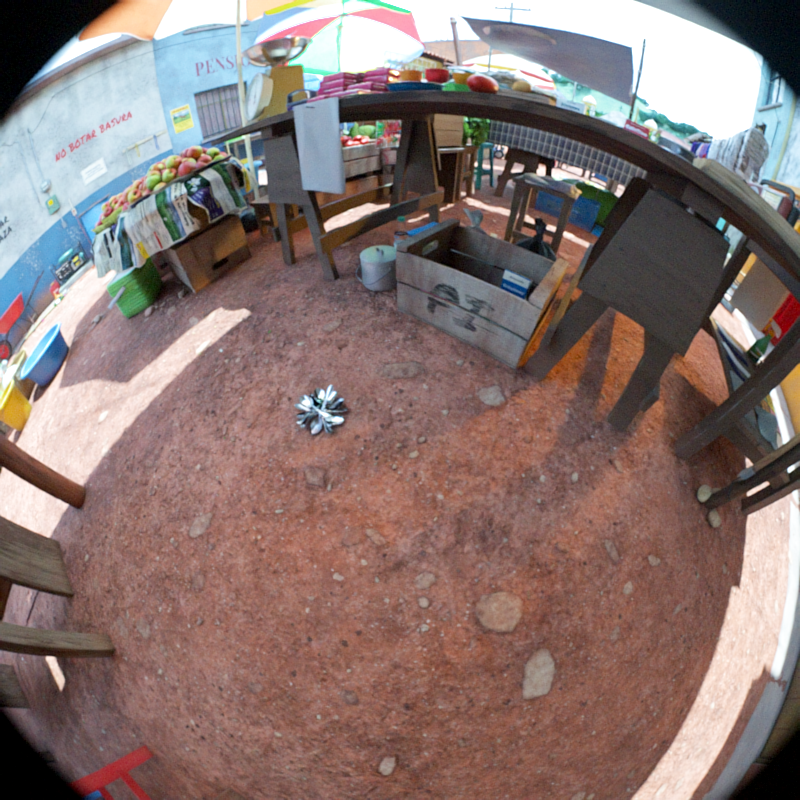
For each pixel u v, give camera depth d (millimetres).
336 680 402
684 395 810
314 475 643
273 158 693
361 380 801
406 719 356
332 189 608
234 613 457
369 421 731
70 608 313
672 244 312
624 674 356
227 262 1163
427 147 1078
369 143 1376
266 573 519
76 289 1684
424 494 630
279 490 624
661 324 434
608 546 540
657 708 259
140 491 585
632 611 443
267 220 1339
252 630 442
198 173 701
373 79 434
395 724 348
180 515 566
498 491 634
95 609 354
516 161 1581
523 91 426
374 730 337
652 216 306
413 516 604
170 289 1179
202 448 673
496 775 250
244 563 525
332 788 226
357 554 557
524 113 285
